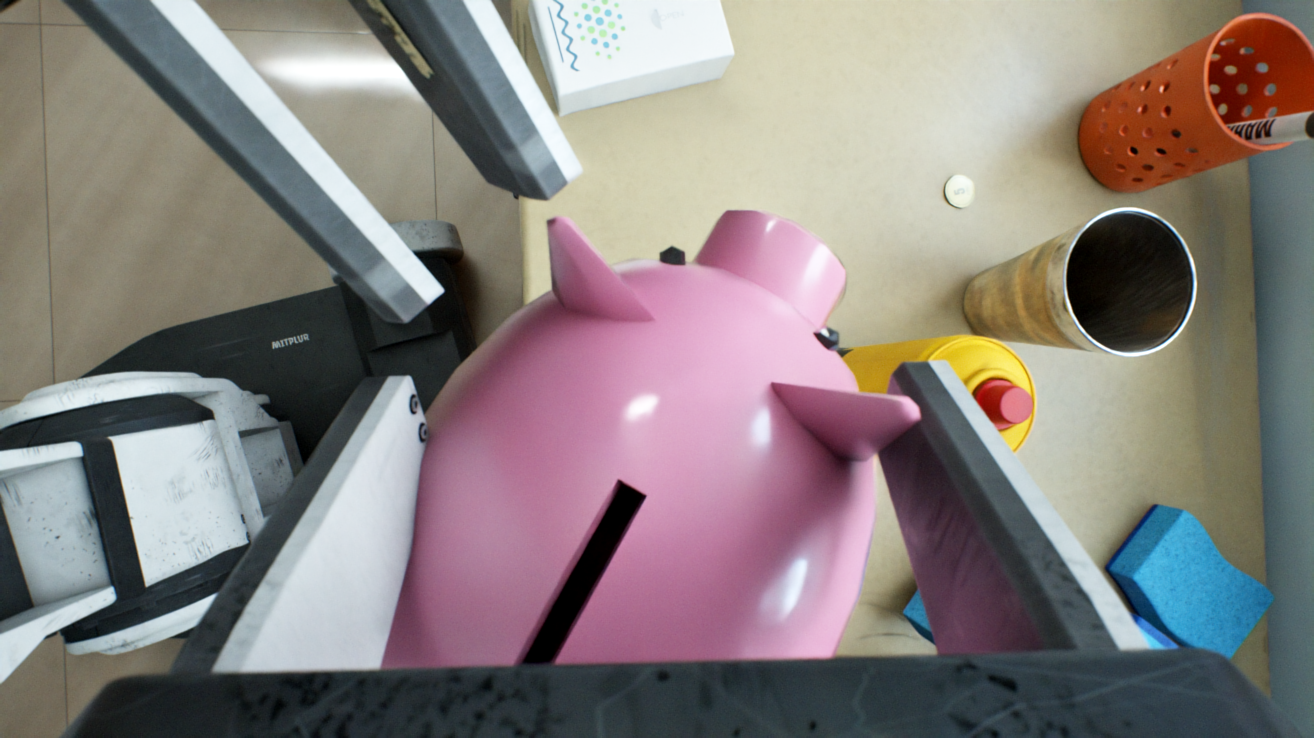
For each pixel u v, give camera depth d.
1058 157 0.493
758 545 0.105
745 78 0.461
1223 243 0.512
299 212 0.081
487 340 0.133
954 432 0.096
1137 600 0.484
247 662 0.068
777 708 0.052
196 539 0.491
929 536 0.099
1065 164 0.494
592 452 0.106
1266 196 0.521
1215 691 0.052
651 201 0.452
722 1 0.459
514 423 0.110
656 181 0.452
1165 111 0.502
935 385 0.106
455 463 0.113
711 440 0.107
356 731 0.051
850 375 0.132
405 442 0.112
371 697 0.053
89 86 1.085
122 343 1.089
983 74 0.485
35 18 1.075
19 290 1.069
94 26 0.064
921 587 0.102
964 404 0.102
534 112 0.094
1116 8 0.501
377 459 0.101
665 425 0.106
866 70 0.473
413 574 0.111
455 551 0.108
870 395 0.102
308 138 0.078
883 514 0.473
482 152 0.102
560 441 0.107
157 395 0.522
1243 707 0.051
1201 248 0.509
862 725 0.051
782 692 0.053
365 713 0.052
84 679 1.078
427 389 0.969
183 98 0.070
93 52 1.086
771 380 0.114
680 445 0.106
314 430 0.969
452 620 0.106
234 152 0.075
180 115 0.071
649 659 0.102
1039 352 0.490
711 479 0.106
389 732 0.051
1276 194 0.513
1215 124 0.400
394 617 0.113
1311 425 0.496
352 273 0.088
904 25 0.477
